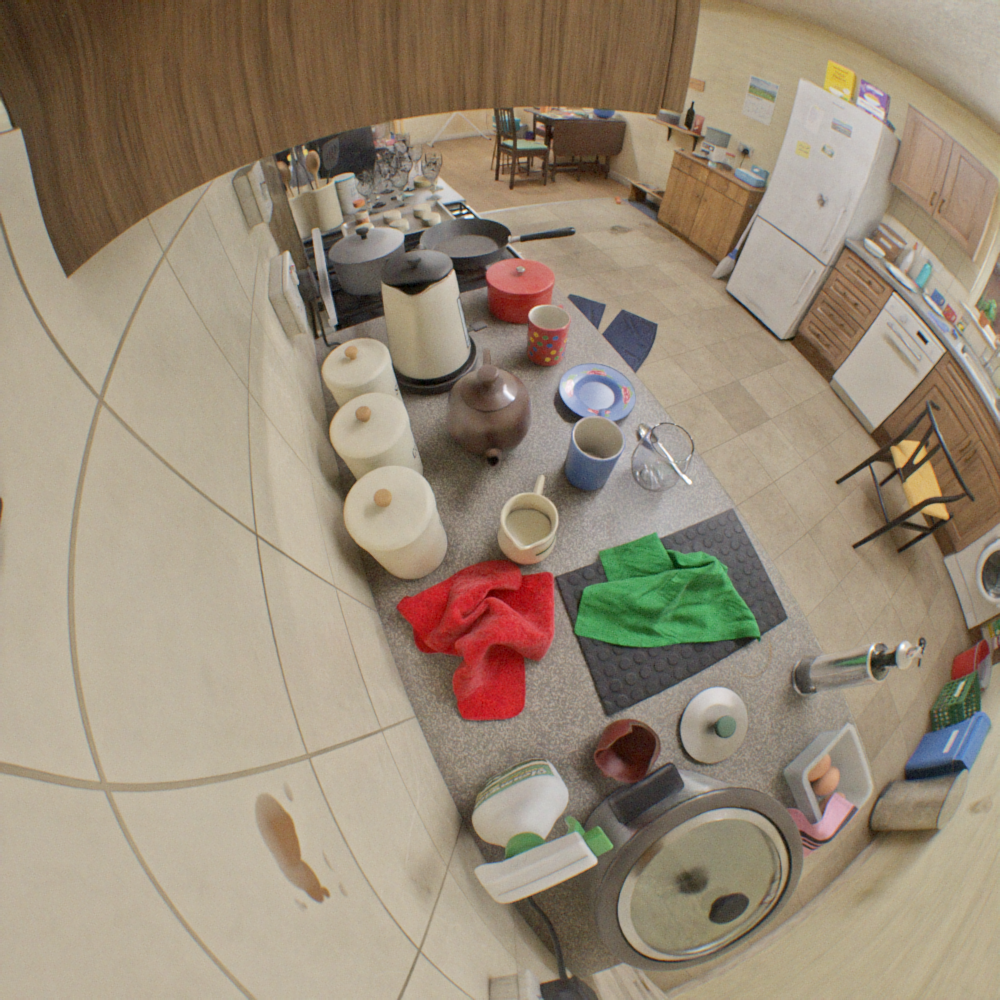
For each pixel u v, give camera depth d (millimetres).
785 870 187
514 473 618
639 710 438
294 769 148
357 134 1085
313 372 669
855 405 1901
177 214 192
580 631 490
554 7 80
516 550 486
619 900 205
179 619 124
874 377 1642
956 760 430
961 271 965
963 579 1201
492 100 116
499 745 418
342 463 623
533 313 694
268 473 300
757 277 2144
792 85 1314
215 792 87
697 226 2649
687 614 496
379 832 183
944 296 1203
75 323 86
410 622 479
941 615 1218
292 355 529
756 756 389
